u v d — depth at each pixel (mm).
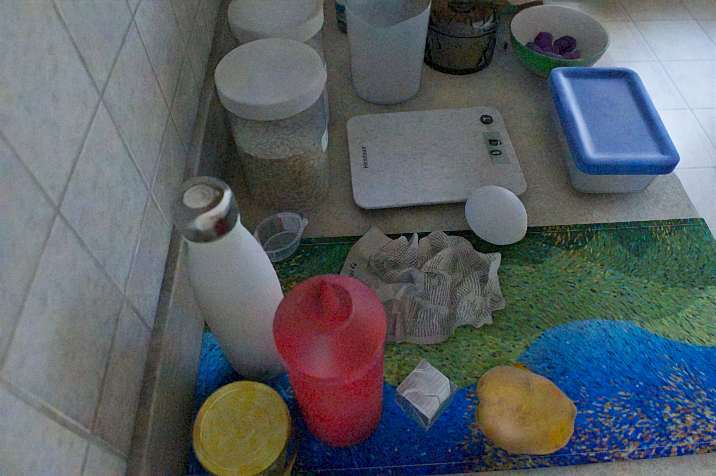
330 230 643
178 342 484
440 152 692
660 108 2119
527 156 709
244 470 400
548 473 471
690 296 574
